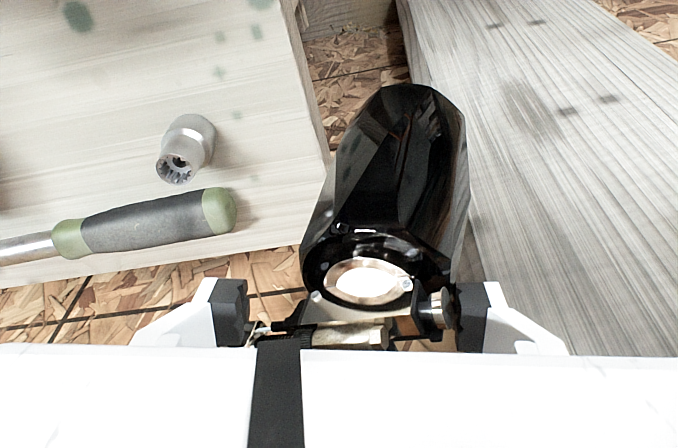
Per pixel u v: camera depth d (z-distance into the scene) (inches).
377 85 25.99
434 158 7.80
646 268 9.91
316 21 33.81
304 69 13.22
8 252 14.85
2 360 5.37
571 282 10.03
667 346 8.52
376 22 33.72
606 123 14.27
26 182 14.49
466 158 8.85
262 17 11.78
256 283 15.76
